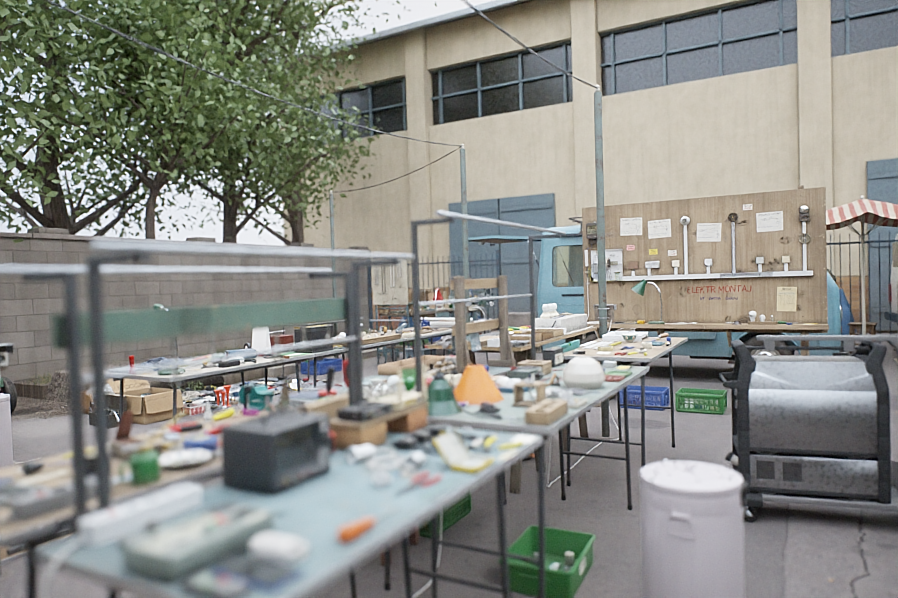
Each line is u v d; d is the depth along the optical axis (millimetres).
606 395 2578
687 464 2076
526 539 2765
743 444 3106
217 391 6507
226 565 1081
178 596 995
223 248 1399
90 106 8880
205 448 1854
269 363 4152
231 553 1134
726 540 1939
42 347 8023
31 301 7916
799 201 5348
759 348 3198
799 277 5369
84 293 8502
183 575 1046
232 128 9866
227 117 10860
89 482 1473
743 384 3100
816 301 5315
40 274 1410
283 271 2149
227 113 10430
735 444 3237
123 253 1247
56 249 8191
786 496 3064
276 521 1301
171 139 9752
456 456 1667
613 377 2957
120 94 10120
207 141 9551
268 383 8078
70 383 1370
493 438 1893
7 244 7686
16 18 7126
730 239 5619
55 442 5225
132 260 1235
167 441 1966
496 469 1649
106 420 1322
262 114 11865
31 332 7911
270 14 12527
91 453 1646
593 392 2586
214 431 2076
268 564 1079
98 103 9595
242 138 10914
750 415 3099
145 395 6201
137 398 5820
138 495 1523
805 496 3056
